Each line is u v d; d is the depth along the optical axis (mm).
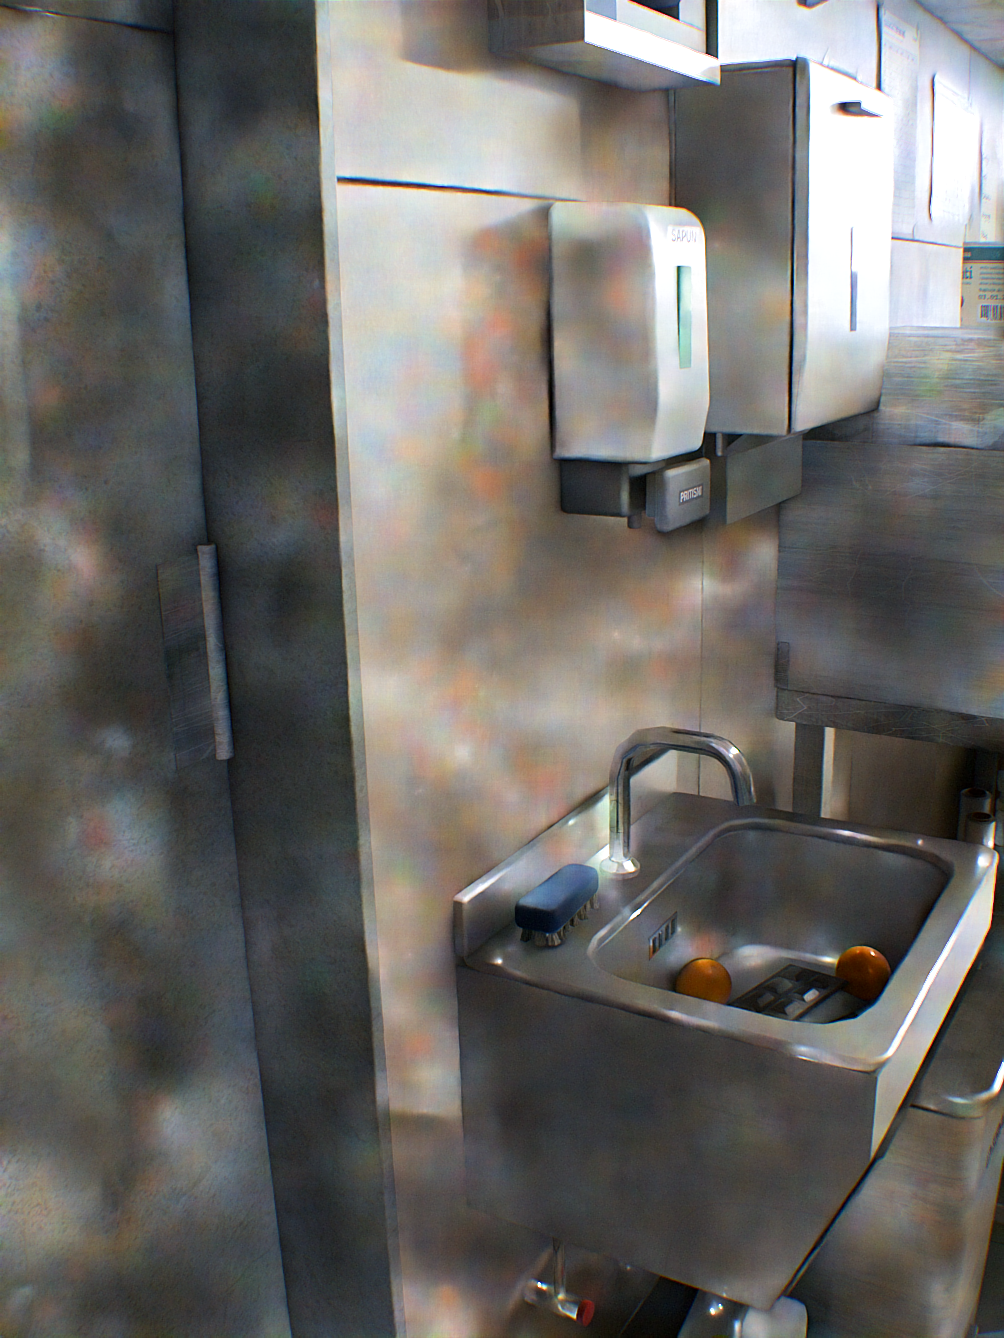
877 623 1516
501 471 995
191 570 865
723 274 1177
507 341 978
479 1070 1041
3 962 766
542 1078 1009
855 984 1169
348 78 778
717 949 1272
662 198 1176
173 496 843
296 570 852
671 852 1196
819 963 1262
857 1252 1411
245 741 917
